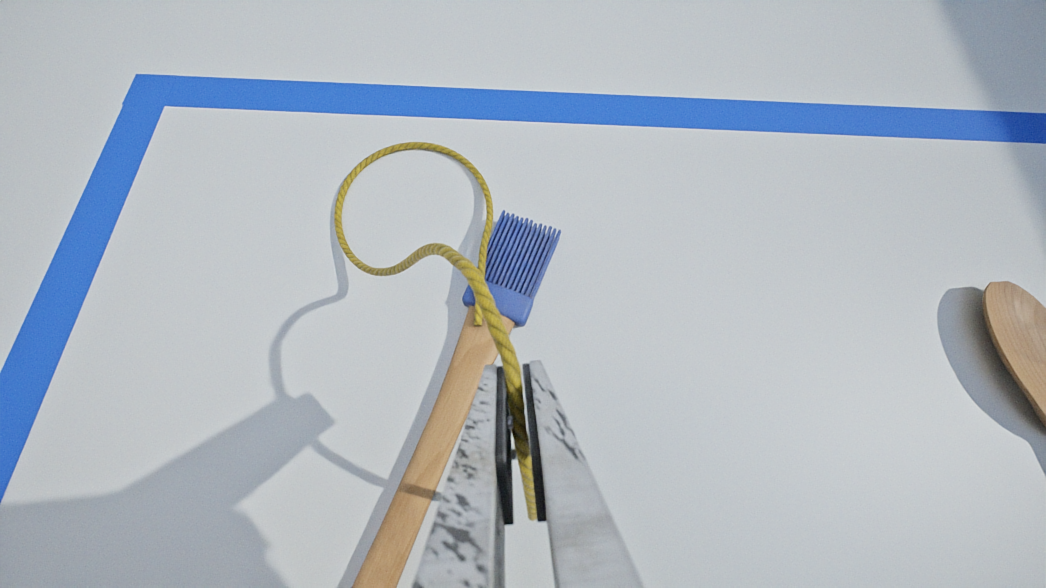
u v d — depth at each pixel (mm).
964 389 193
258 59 254
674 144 239
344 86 248
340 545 165
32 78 245
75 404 182
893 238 220
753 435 184
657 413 186
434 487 167
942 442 184
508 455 76
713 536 169
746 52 266
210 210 217
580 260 212
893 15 281
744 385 191
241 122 237
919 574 166
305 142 233
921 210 227
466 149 234
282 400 184
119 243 209
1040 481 180
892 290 210
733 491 176
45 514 167
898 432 186
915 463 181
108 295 199
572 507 54
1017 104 256
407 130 238
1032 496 178
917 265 215
